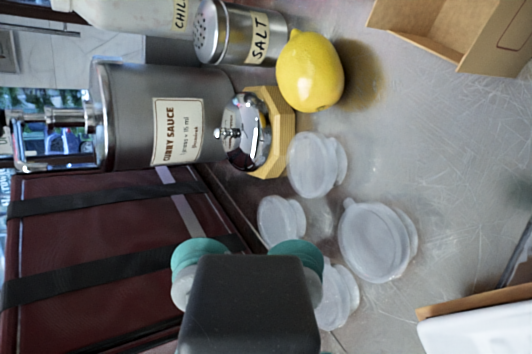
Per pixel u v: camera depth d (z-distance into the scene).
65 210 0.484
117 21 0.415
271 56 0.386
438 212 0.252
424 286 0.268
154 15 0.427
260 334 0.072
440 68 0.239
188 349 0.070
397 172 0.279
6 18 1.741
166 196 0.562
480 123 0.221
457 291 0.246
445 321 0.202
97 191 0.532
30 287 0.372
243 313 0.078
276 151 0.381
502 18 0.158
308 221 0.386
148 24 0.433
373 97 0.292
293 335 0.072
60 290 0.376
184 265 0.158
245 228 0.521
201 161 0.531
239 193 0.526
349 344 0.349
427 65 0.247
